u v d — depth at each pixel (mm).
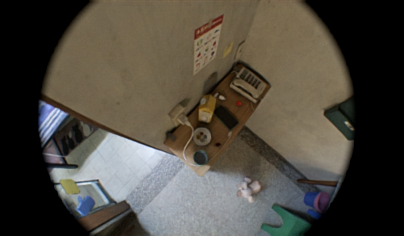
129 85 304
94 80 217
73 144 1659
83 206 919
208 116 680
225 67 815
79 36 146
